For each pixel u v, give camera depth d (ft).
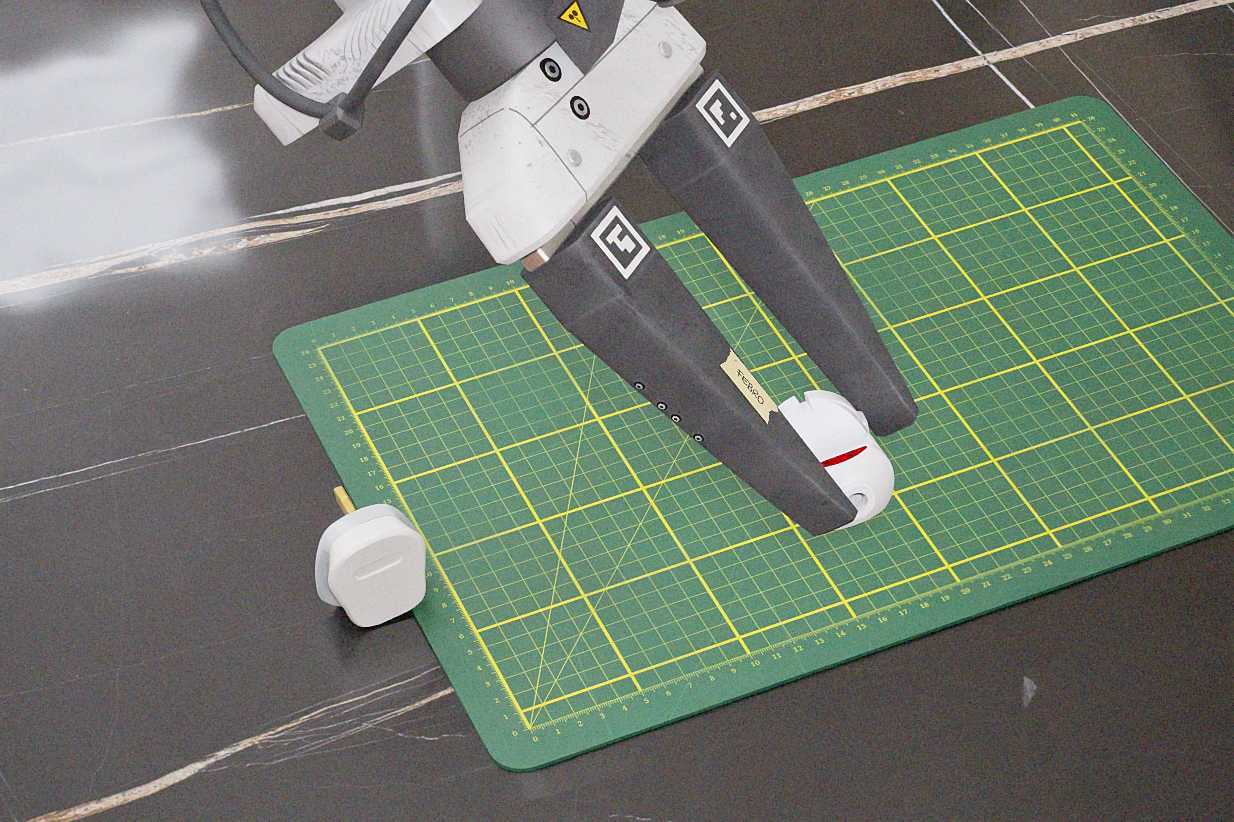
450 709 4.160
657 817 4.013
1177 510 4.401
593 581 4.322
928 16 5.318
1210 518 4.388
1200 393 4.582
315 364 4.673
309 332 4.728
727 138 3.325
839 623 4.252
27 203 4.989
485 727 4.125
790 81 5.188
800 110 5.128
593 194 3.194
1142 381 4.605
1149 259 4.813
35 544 4.410
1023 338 4.682
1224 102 5.119
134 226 4.940
